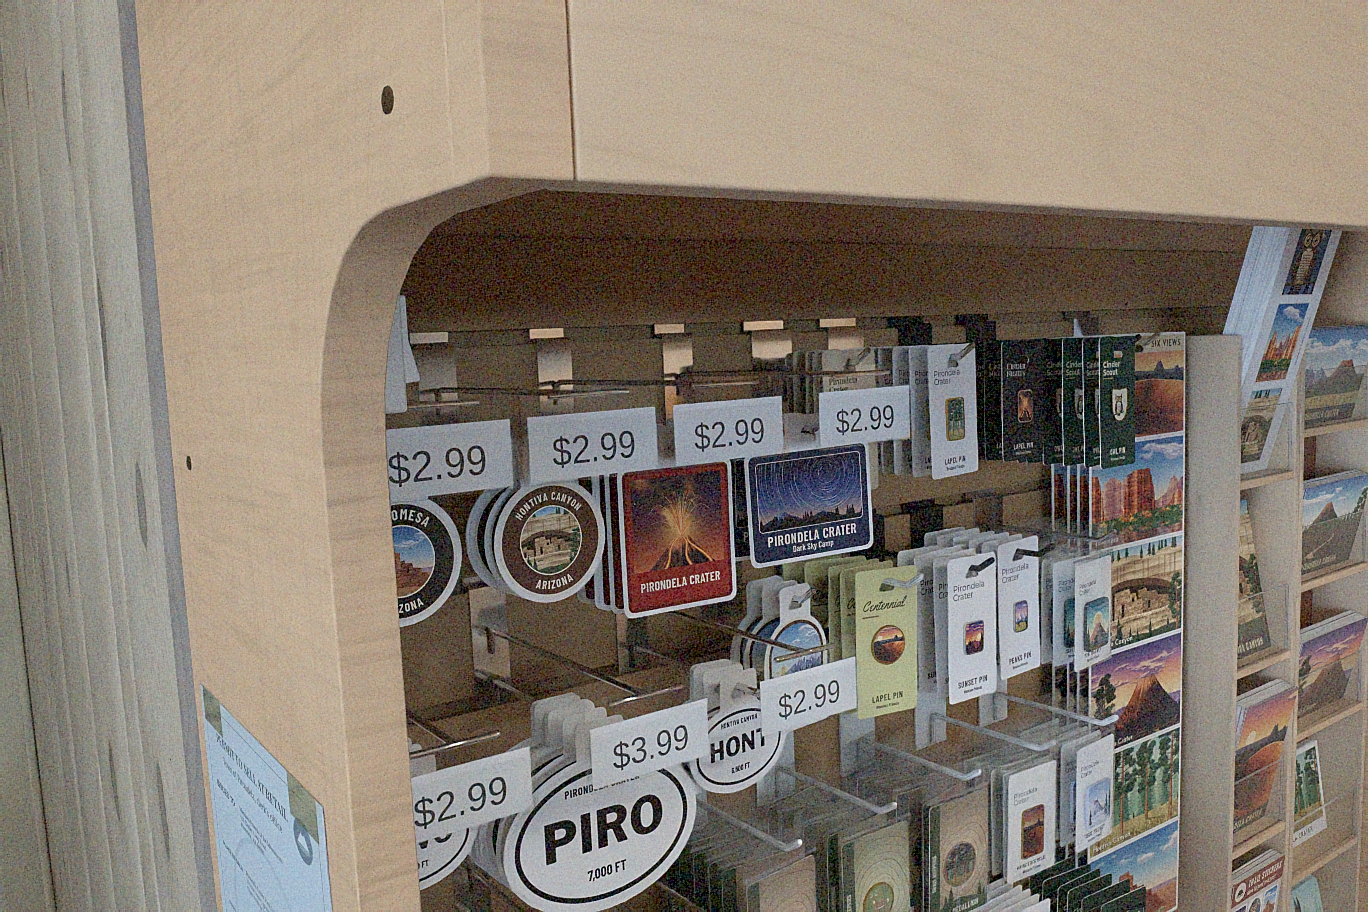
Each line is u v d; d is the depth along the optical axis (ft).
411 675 2.219
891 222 2.935
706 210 2.587
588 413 1.720
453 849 1.871
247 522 1.620
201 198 1.665
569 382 2.298
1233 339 3.347
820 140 1.087
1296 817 4.044
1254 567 3.713
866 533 2.280
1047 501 3.364
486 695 2.308
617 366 2.451
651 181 0.978
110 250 2.229
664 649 2.574
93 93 2.234
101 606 2.864
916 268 2.972
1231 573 3.424
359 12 1.076
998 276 3.167
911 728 3.078
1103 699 3.288
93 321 2.508
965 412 2.598
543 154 0.914
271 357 1.435
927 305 3.006
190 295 1.784
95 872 3.721
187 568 2.015
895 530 2.990
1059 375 2.920
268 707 1.628
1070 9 1.298
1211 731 3.526
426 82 0.964
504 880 1.917
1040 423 2.758
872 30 1.117
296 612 1.455
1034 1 1.260
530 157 0.908
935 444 2.535
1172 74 1.427
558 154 0.922
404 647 2.206
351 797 1.352
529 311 2.318
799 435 2.275
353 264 1.198
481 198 1.017
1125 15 1.361
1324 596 4.104
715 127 1.013
